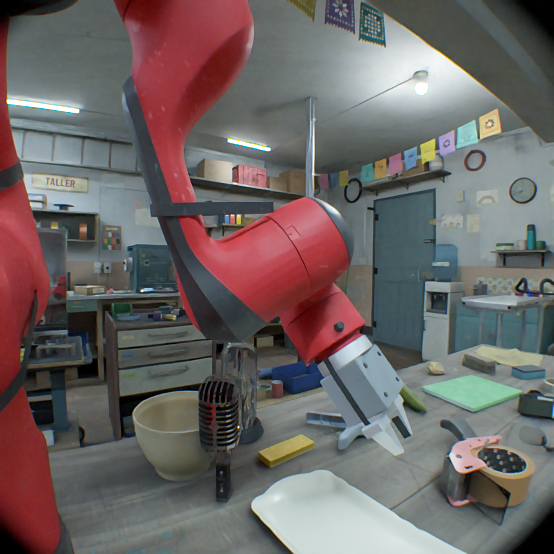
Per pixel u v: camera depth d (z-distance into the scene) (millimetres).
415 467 530
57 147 3139
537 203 2937
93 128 3311
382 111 2938
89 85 2449
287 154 4218
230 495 459
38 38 1783
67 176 3202
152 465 532
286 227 293
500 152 3223
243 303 276
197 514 422
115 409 1585
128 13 236
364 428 327
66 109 2784
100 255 3416
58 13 1587
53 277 1642
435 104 2729
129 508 423
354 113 3008
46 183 3097
